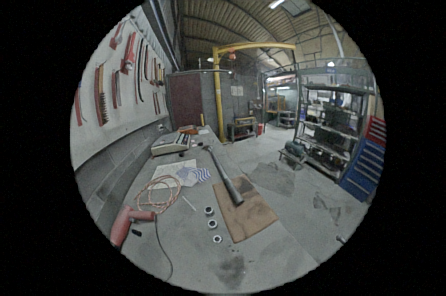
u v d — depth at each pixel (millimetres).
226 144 2583
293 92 3129
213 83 2170
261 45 1194
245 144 2496
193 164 486
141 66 332
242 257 79
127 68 176
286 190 955
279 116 3688
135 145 398
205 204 255
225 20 1485
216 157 553
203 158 548
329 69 477
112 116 171
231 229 166
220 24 1702
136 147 409
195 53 3788
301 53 2758
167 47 688
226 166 465
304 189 855
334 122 902
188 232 146
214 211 229
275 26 1453
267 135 3019
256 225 168
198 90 1250
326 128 855
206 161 516
